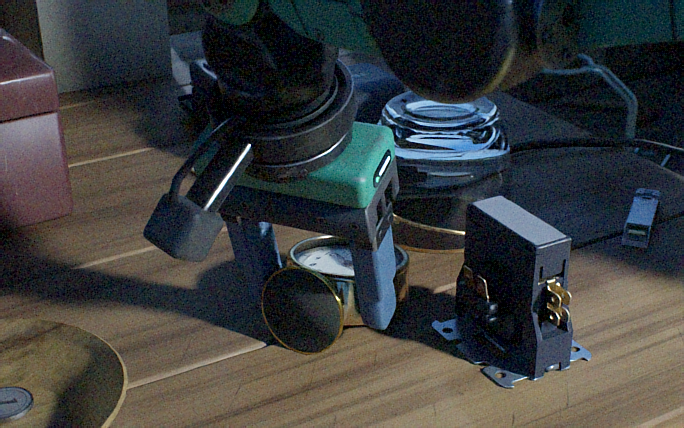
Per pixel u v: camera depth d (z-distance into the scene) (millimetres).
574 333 503
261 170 408
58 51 804
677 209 621
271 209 437
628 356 485
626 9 286
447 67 294
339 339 501
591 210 622
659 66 3636
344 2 326
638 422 441
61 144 603
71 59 811
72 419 441
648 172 670
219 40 385
